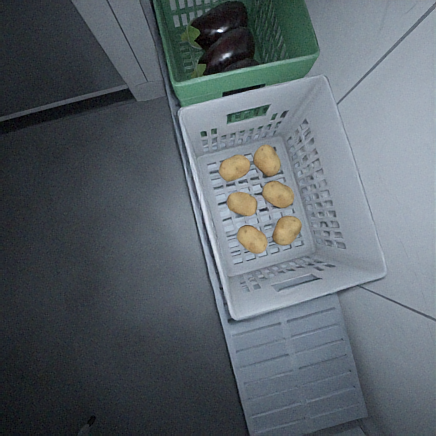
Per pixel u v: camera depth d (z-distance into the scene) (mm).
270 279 281
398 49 175
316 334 362
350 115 251
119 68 476
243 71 214
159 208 589
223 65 335
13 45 387
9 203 586
